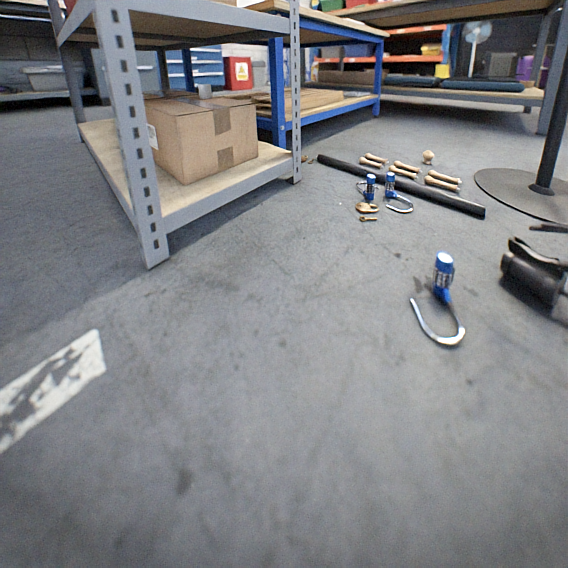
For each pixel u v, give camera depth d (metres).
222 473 0.218
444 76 3.632
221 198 0.536
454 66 4.441
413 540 0.187
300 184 0.746
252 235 0.522
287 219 0.577
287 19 0.623
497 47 4.152
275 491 0.208
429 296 0.384
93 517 0.196
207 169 0.589
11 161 0.930
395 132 1.323
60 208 0.623
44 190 0.713
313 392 0.271
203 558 0.180
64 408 0.259
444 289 0.374
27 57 2.175
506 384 0.278
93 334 0.330
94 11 0.339
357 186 0.712
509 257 0.400
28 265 0.445
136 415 0.254
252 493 0.207
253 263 0.449
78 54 2.437
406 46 5.171
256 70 3.908
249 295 0.386
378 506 0.201
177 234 0.526
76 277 0.419
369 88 1.894
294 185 0.740
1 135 1.279
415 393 0.270
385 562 0.179
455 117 1.701
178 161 0.547
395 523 0.194
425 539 0.187
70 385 0.277
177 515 0.197
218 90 3.395
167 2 0.397
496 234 0.524
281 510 0.199
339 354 0.307
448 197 0.625
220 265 0.444
